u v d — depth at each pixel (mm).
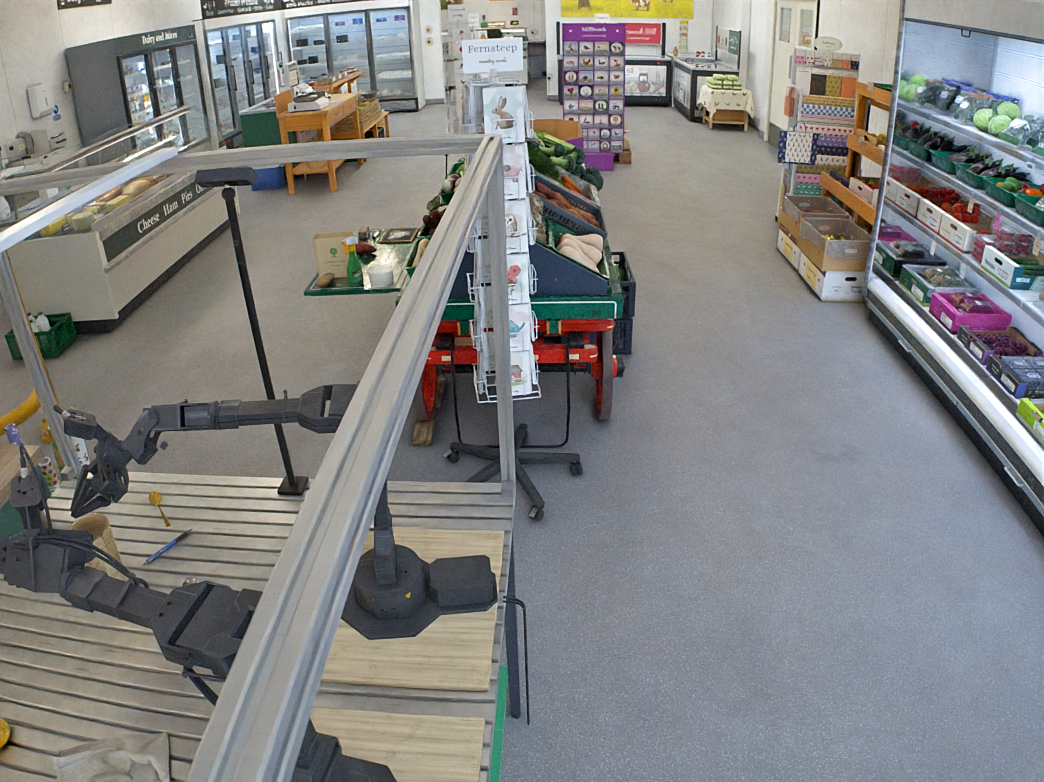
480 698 1131
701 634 2321
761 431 3353
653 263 5299
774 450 3216
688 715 2045
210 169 1244
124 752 973
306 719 281
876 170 6158
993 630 2196
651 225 6102
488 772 1022
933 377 3536
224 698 260
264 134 7760
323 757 837
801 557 2609
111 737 1025
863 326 4326
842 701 2034
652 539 2741
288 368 4025
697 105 10492
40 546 742
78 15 6915
